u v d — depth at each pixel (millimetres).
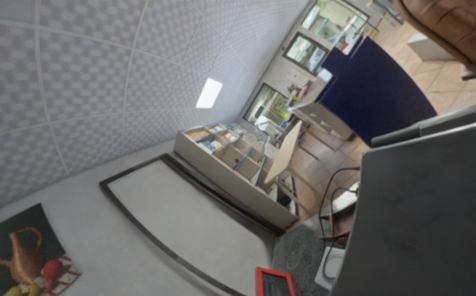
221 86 2269
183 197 1310
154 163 1430
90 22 346
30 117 312
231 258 1035
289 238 456
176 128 1926
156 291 570
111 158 1094
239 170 2215
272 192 1845
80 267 405
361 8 1933
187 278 737
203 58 1396
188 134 1761
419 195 59
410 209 64
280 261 399
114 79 710
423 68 580
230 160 2203
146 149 1517
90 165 883
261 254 1207
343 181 1170
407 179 73
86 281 377
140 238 781
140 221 877
